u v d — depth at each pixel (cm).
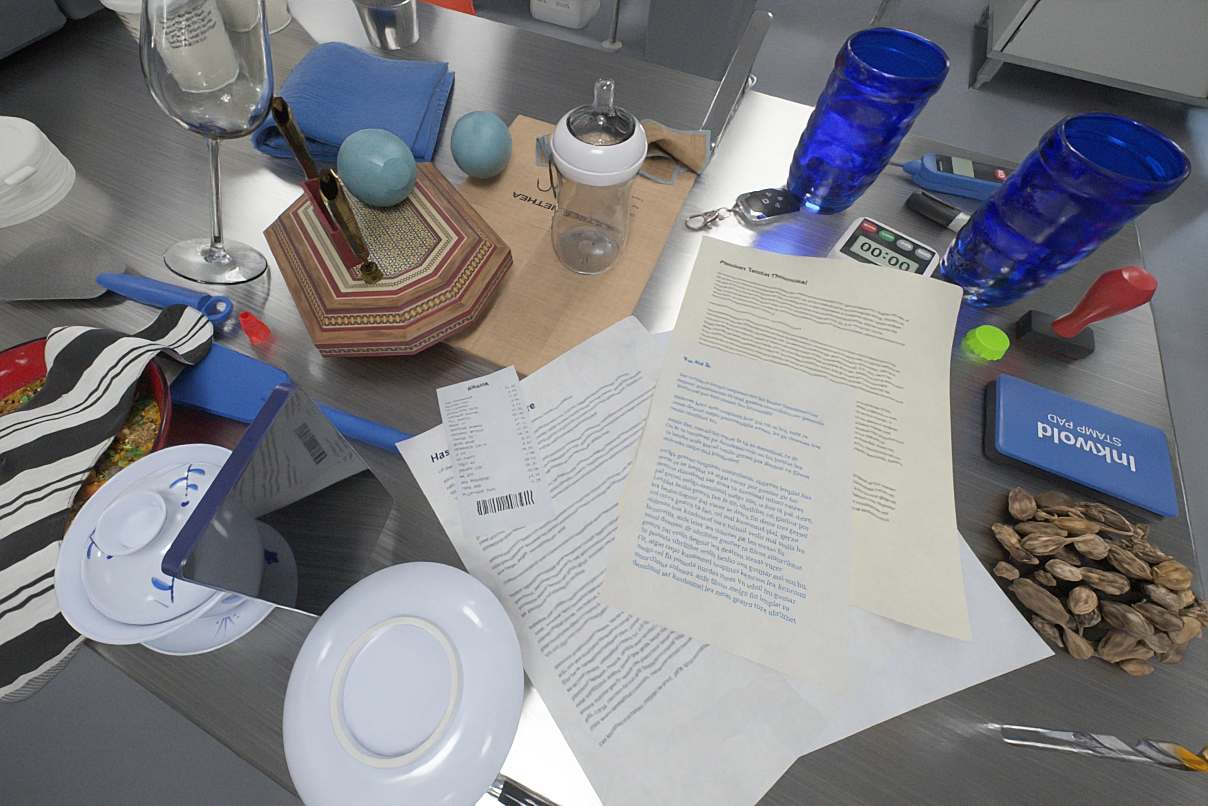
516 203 49.8
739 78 53.4
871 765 27.7
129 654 29.9
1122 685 29.9
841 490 35.5
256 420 20.0
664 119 58.1
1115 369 41.3
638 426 37.8
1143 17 178.5
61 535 28.1
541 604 31.4
